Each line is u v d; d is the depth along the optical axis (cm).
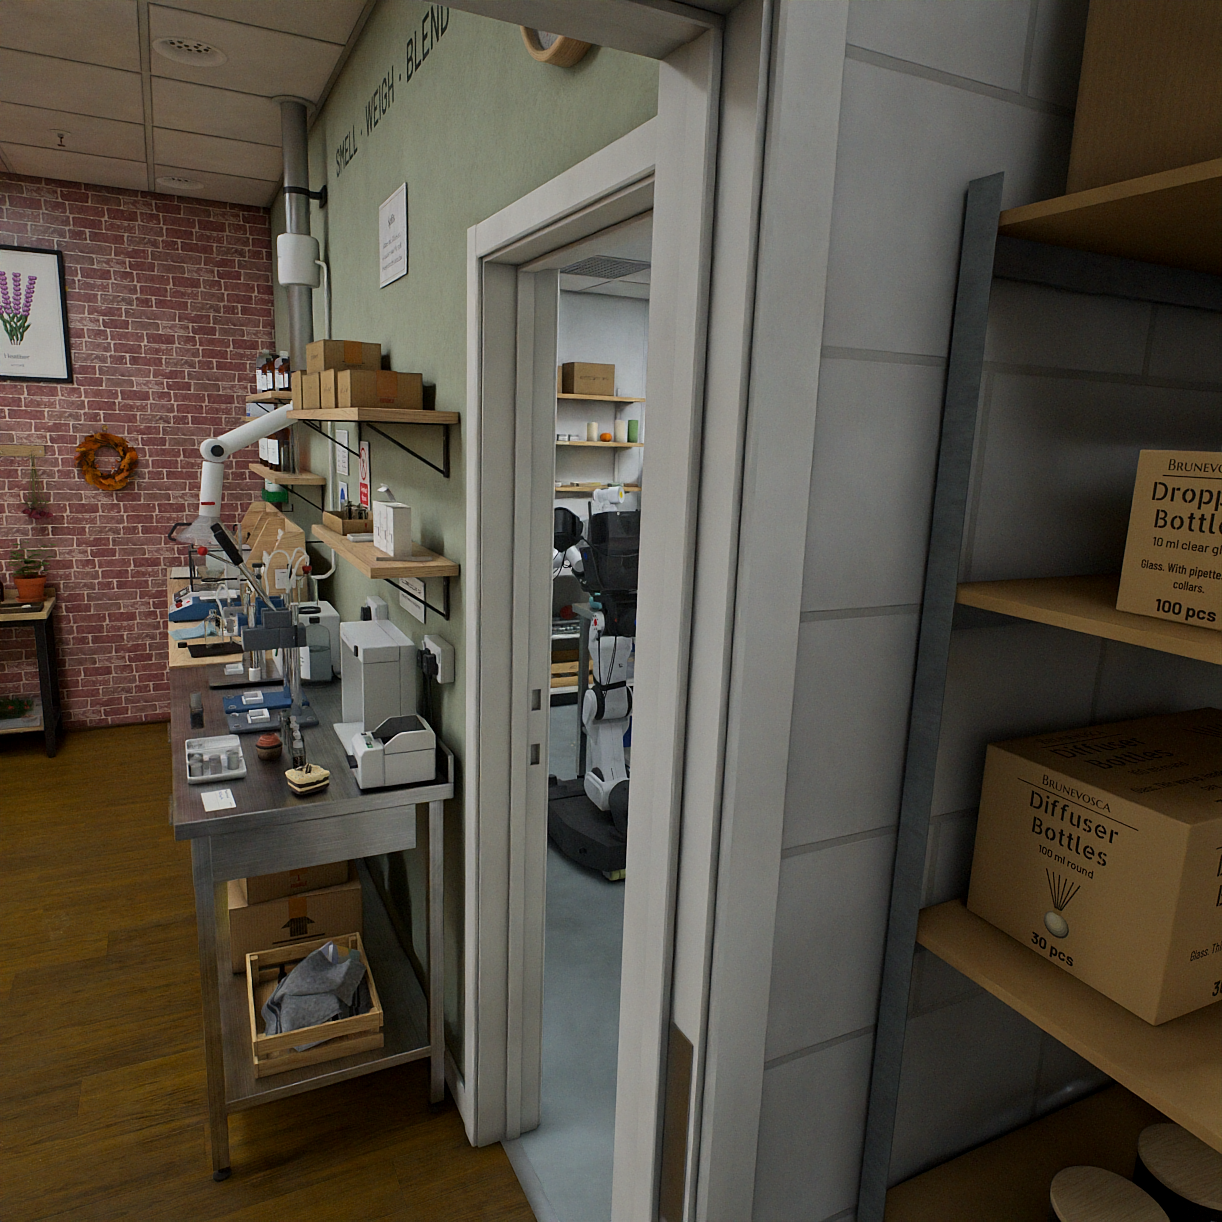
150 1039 248.7
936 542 80.8
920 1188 97.4
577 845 350.4
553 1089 235.3
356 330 290.9
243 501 503.1
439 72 193.8
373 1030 219.2
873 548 79.4
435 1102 226.3
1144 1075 67.4
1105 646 97.2
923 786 84.0
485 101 168.9
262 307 488.1
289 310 329.7
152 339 467.8
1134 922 74.1
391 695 216.4
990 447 83.4
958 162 75.1
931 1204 95.4
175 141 368.2
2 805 392.6
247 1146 213.3
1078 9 77.7
